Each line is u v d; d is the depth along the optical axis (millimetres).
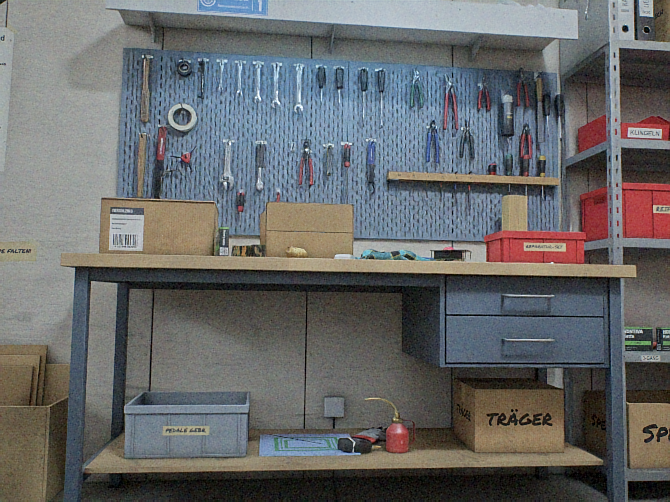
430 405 2591
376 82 2652
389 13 2367
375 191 2616
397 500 2253
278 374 2529
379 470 2547
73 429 1828
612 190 2320
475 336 1994
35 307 2440
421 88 2641
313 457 2041
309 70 2622
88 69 2533
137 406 1998
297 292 2563
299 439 2274
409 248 2631
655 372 2716
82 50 2536
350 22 2346
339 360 2562
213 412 2023
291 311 2554
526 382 2333
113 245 1968
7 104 2485
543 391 2164
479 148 2683
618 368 2036
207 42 2598
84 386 1858
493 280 2015
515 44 2701
